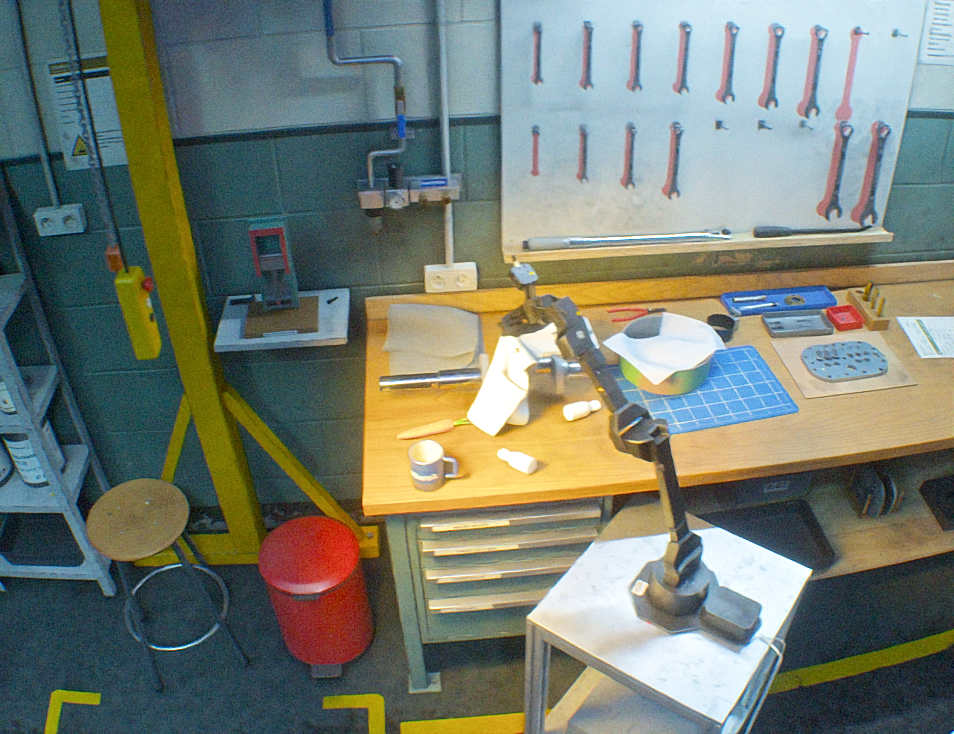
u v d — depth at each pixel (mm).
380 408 2101
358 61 1979
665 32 2065
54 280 2253
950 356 2258
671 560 1665
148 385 2500
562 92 2126
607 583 1813
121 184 2124
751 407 2091
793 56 2135
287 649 2472
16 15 1800
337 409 2637
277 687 2350
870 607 2566
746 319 2428
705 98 2179
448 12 1992
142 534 2074
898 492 2747
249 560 2750
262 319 2226
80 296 2294
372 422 2057
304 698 2323
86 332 2365
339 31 1984
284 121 2095
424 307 2348
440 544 1978
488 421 1970
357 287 2397
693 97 2174
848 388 2145
